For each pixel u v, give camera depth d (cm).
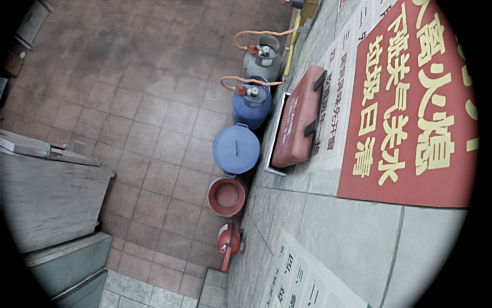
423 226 16.7
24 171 93.9
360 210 27.3
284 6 237.5
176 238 186.0
